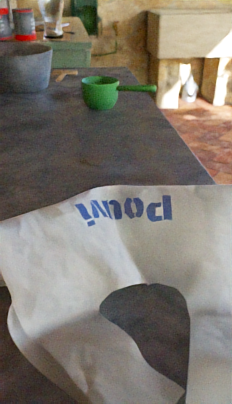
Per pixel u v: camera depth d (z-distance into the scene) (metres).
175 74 3.814
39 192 0.588
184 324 0.367
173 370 0.325
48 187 0.602
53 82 1.181
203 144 3.115
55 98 1.032
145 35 4.034
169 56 3.665
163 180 0.624
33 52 1.180
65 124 0.855
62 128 0.833
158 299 0.395
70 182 0.617
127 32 4.001
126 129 0.830
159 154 0.714
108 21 3.927
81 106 0.972
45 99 1.023
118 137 0.789
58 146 0.746
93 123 0.862
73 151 0.725
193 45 3.645
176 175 0.639
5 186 0.604
